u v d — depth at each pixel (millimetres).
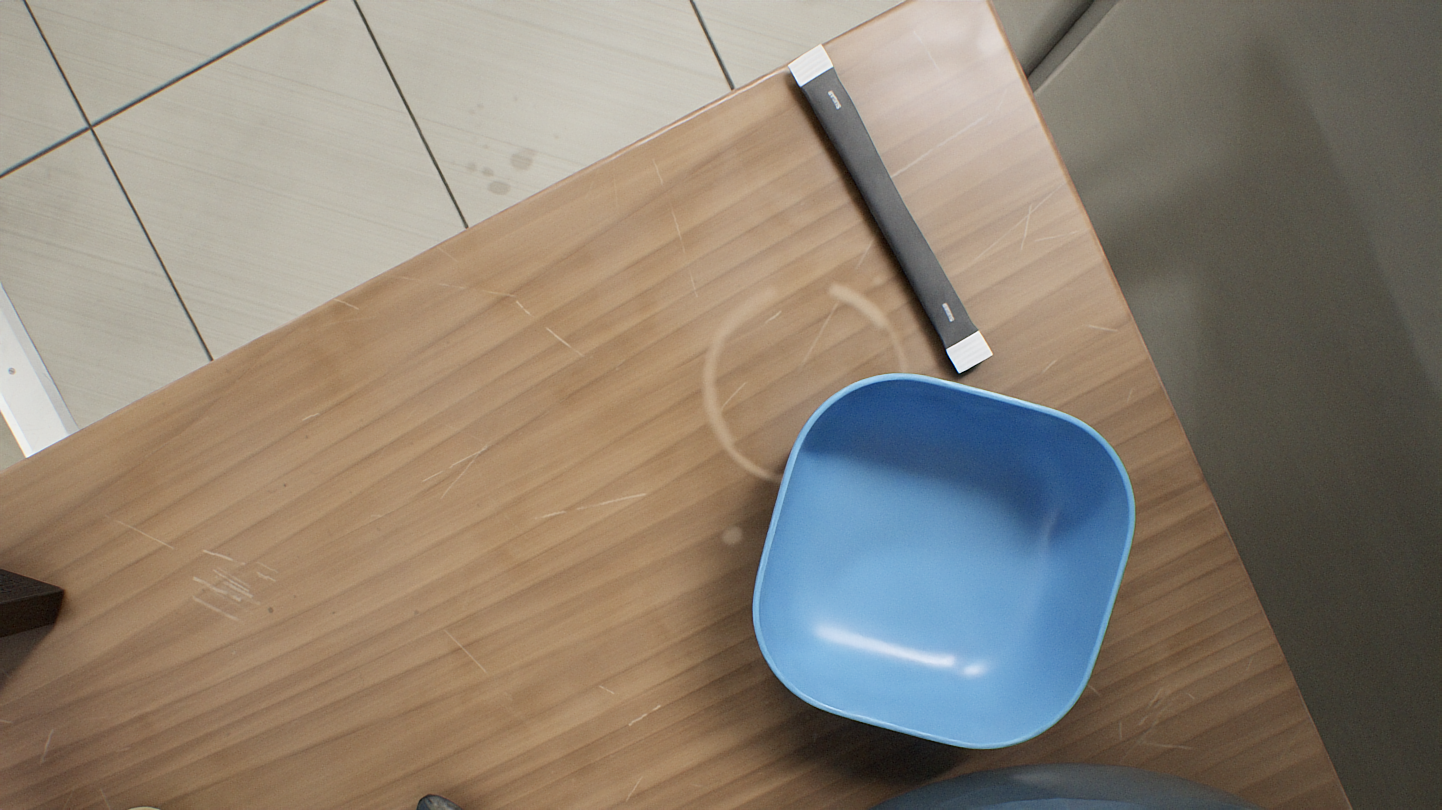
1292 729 303
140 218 1032
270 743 312
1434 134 295
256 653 310
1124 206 485
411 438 302
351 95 1013
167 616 309
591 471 301
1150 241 477
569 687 308
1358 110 319
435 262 297
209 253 1032
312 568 307
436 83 1009
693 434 299
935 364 295
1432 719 437
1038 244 291
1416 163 306
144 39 1013
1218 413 491
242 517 306
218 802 315
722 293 295
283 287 1033
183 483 305
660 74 1002
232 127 1020
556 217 294
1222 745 304
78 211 1033
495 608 306
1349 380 384
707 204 293
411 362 300
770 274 294
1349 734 515
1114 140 466
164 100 1019
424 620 307
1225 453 503
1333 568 457
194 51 1013
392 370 300
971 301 293
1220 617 300
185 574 308
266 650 310
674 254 294
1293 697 302
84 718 313
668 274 295
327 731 311
